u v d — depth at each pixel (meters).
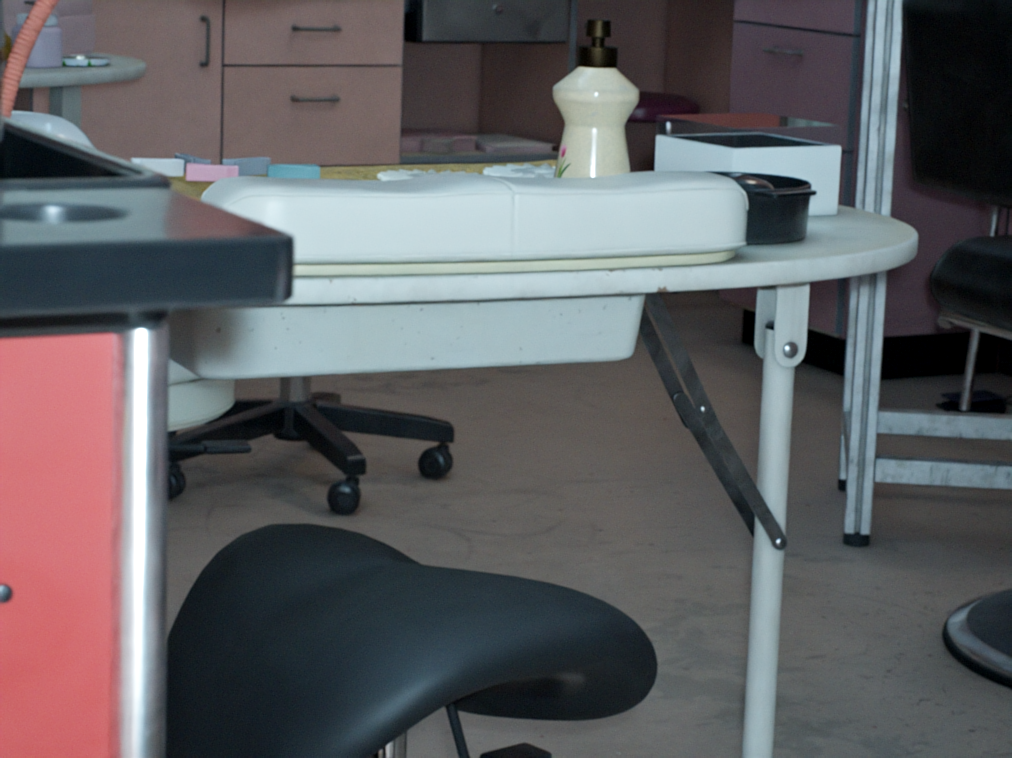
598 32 2.002
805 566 3.802
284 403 4.181
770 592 2.316
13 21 3.708
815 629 3.481
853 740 3.033
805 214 2.093
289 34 5.548
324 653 1.762
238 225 0.753
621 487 4.256
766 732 2.342
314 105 5.604
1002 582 3.753
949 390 5.185
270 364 1.964
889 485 4.339
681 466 4.425
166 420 0.869
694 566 3.780
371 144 5.681
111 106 5.401
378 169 2.214
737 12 5.462
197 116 5.490
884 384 5.224
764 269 1.966
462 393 4.980
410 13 5.714
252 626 1.855
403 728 1.714
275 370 1.967
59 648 0.874
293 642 1.800
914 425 4.248
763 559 2.311
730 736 3.031
